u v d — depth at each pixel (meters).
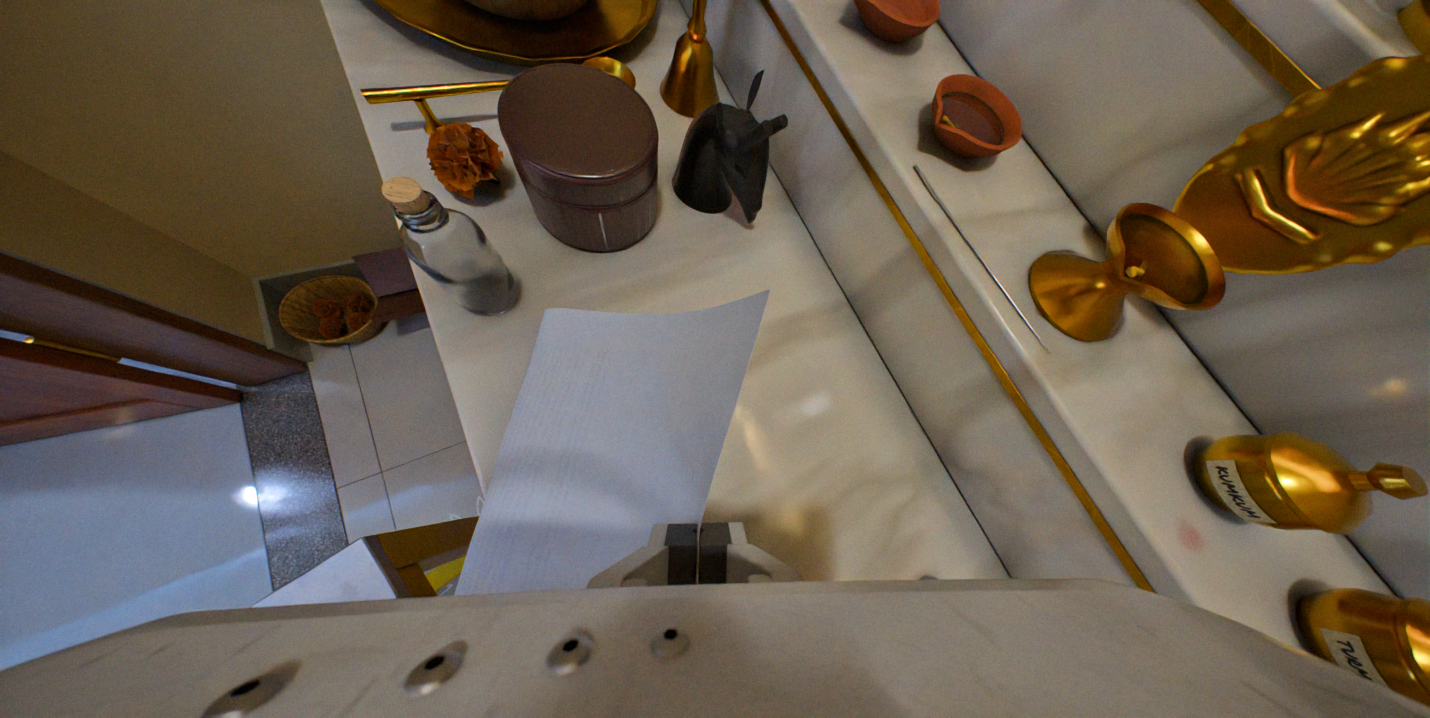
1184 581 0.192
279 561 0.762
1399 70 0.153
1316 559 0.215
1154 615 0.069
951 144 0.248
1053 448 0.221
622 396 0.187
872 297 0.308
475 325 0.258
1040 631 0.064
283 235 0.771
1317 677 0.055
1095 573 0.228
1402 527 0.208
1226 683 0.056
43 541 0.708
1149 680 0.056
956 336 0.252
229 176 0.649
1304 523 0.184
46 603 0.686
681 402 0.157
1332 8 0.176
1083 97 0.251
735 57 0.359
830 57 0.266
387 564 0.326
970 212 0.246
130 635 0.060
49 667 0.054
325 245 0.825
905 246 0.262
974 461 0.276
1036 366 0.216
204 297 0.707
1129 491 0.202
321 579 0.308
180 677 0.052
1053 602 0.072
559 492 0.184
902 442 0.305
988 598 0.072
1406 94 0.154
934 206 0.240
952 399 0.273
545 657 0.055
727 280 0.316
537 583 0.175
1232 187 0.194
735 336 0.139
